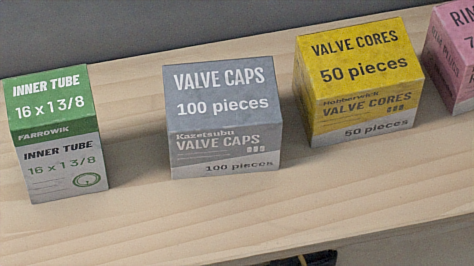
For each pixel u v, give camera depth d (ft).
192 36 3.271
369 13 3.342
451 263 3.934
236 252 2.927
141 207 3.008
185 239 2.952
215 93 2.908
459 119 3.122
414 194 3.000
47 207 3.018
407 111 3.031
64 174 2.928
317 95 2.893
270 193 3.018
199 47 3.286
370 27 3.004
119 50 3.260
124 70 3.251
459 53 2.951
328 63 2.946
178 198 3.019
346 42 2.981
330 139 3.067
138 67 3.255
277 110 2.873
